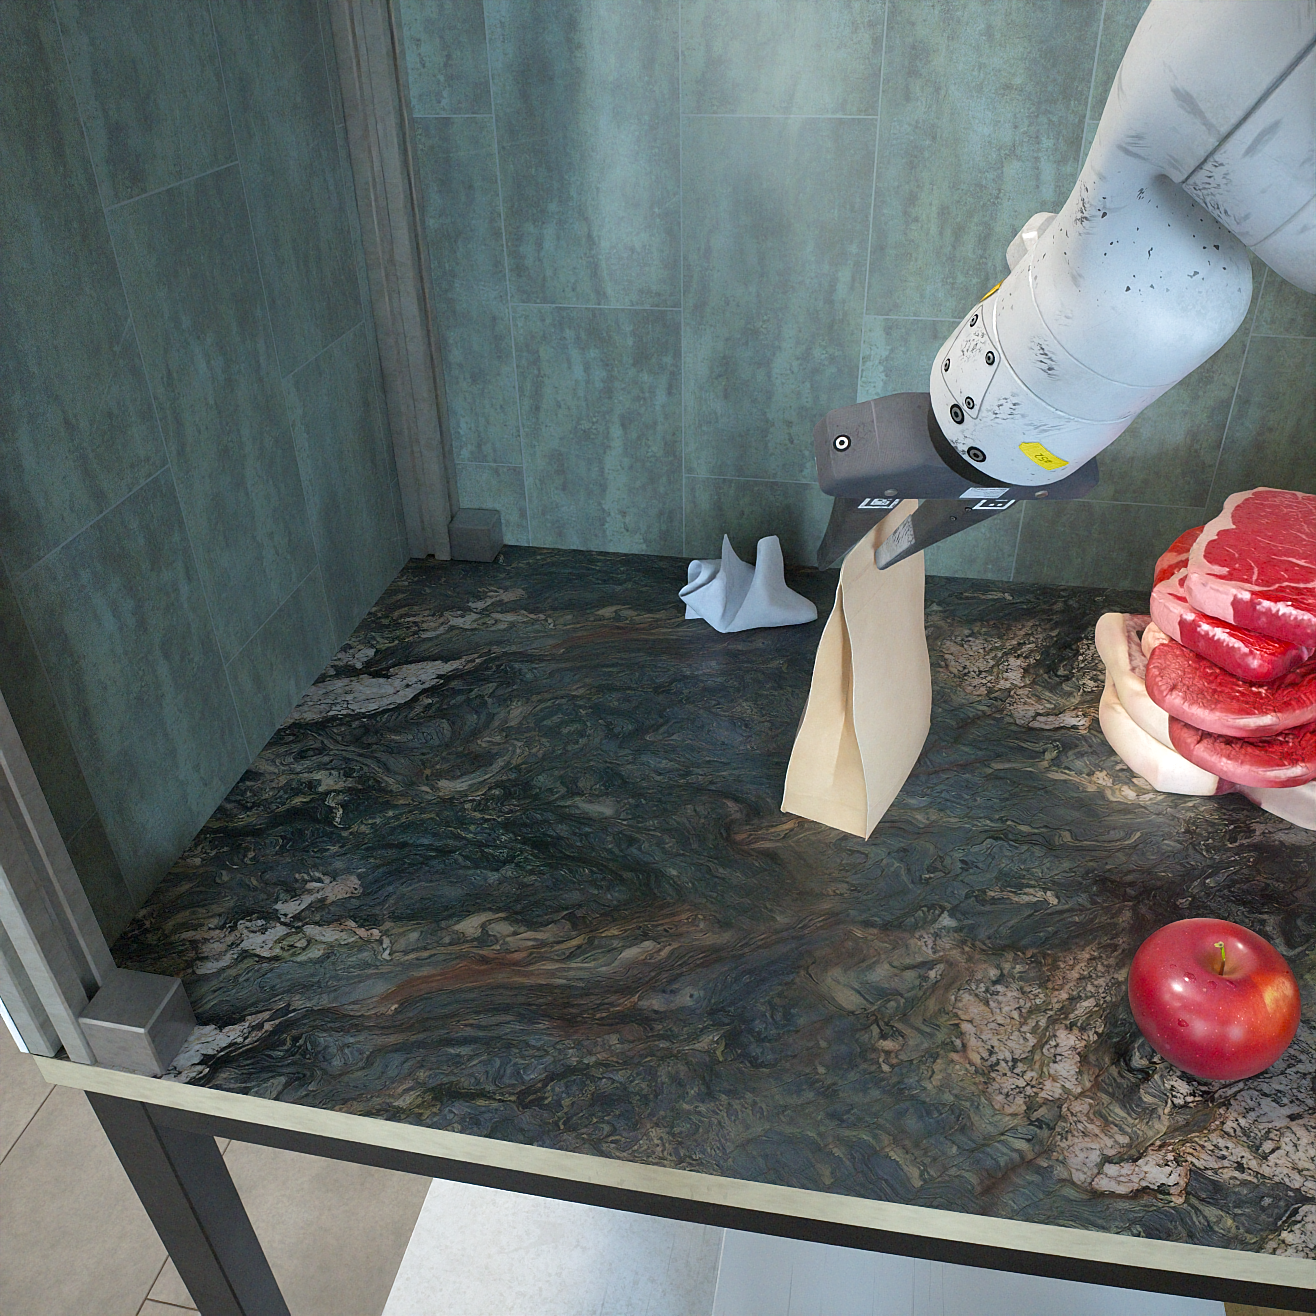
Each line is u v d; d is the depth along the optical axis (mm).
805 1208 516
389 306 906
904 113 791
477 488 1026
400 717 824
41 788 571
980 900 657
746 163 830
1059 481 491
